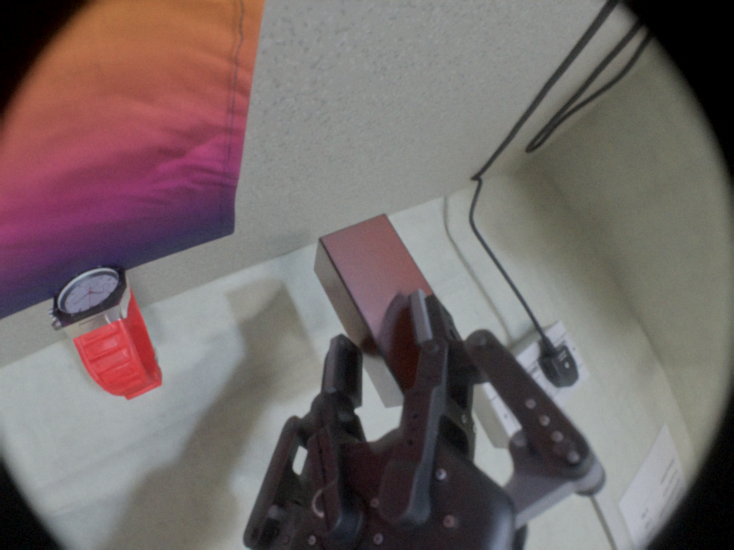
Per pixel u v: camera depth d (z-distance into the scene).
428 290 0.187
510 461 0.394
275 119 0.166
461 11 0.153
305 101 0.164
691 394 0.531
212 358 0.319
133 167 0.143
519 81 0.254
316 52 0.138
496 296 0.471
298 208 0.275
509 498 0.087
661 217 0.493
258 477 0.298
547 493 0.083
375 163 0.270
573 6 0.183
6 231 0.128
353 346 0.195
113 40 0.089
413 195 0.400
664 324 0.544
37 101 0.090
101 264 0.196
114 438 0.268
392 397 0.181
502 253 0.504
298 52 0.134
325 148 0.214
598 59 0.279
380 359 0.174
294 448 0.152
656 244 0.514
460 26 0.163
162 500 0.265
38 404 0.253
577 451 0.077
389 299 0.181
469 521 0.085
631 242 0.548
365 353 0.194
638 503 0.447
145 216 0.180
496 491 0.088
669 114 0.424
